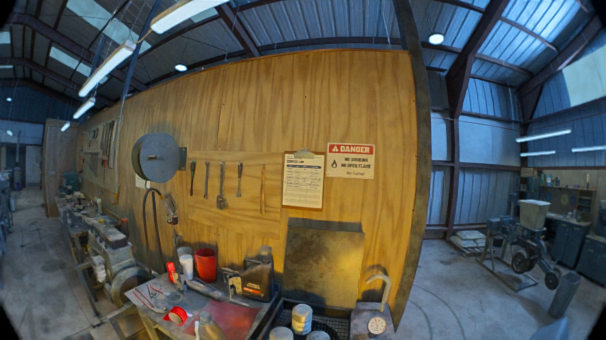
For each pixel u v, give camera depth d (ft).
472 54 7.970
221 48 13.098
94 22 6.054
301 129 3.329
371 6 8.418
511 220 6.408
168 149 3.526
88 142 6.041
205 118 3.867
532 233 4.412
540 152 6.714
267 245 3.475
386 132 2.978
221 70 3.798
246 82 3.621
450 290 5.965
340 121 3.166
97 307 2.824
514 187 10.343
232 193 3.611
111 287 2.239
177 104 4.138
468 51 8.313
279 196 3.369
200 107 3.917
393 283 2.885
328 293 2.654
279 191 3.370
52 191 6.512
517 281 4.320
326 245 2.865
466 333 3.228
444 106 12.345
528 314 2.224
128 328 2.713
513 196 6.883
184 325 1.933
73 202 5.199
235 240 3.653
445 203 12.344
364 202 3.059
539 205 4.007
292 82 3.379
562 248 3.316
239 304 2.793
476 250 8.555
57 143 7.011
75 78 11.575
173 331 1.726
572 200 3.665
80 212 4.330
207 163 3.775
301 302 2.688
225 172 3.654
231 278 3.049
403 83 2.891
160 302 2.246
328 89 3.216
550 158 6.553
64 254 3.989
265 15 9.938
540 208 3.965
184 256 3.345
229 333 2.034
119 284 2.408
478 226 11.085
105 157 5.370
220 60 13.846
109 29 7.629
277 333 1.729
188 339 1.682
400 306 2.820
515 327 2.156
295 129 3.355
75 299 2.363
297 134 3.346
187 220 4.000
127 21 7.686
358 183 3.088
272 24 10.776
